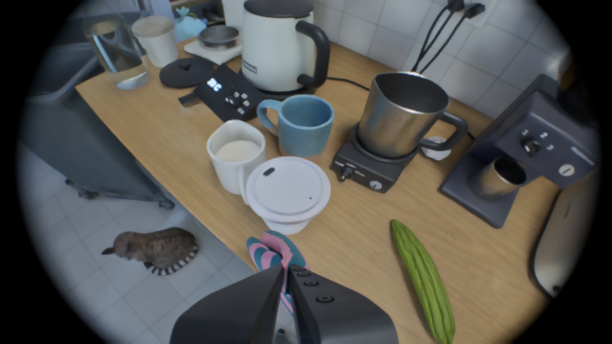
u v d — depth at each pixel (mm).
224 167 308
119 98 488
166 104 486
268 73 452
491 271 334
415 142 347
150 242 932
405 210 387
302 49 430
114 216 1191
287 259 123
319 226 360
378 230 363
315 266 325
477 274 331
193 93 484
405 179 423
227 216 357
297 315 97
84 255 1053
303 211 249
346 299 75
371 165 374
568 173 260
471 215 390
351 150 389
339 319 61
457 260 343
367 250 344
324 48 377
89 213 1183
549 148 265
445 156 434
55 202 1191
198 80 516
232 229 346
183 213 1242
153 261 1023
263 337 86
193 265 1095
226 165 302
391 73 334
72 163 854
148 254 930
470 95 545
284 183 268
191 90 517
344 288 85
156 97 496
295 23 383
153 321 930
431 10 472
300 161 285
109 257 1067
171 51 539
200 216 353
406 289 314
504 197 398
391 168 374
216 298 73
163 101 490
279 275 108
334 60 630
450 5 389
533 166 293
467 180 413
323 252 337
